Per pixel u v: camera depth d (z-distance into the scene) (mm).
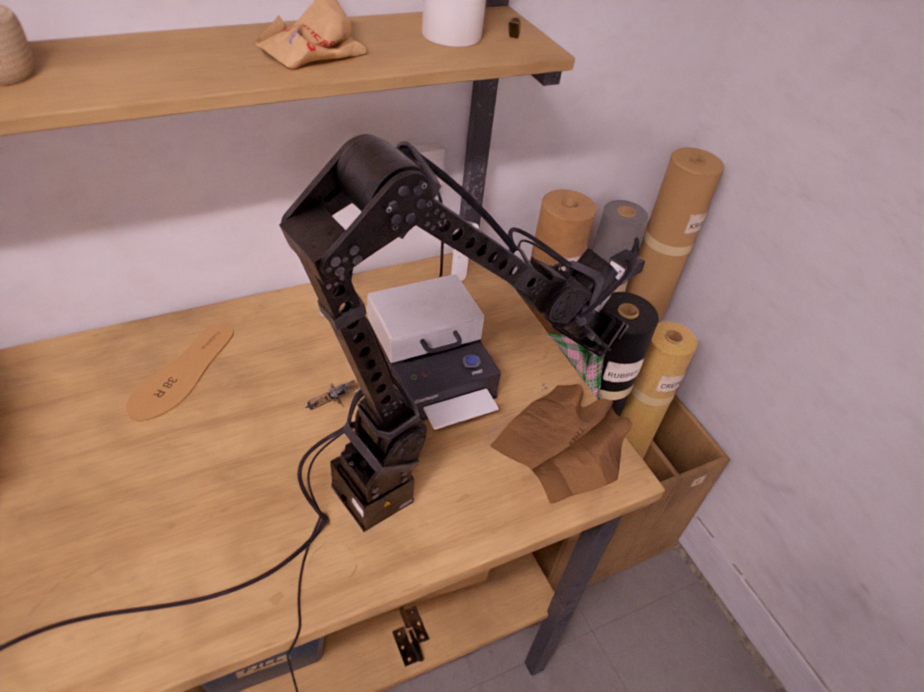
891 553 1347
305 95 832
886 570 1368
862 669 1487
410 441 901
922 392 1206
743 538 1751
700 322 1702
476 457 1089
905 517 1299
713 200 1559
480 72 916
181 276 1231
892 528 1331
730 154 1478
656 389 1424
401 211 621
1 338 1158
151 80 794
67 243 1094
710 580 1906
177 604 870
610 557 1793
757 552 1715
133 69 810
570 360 1282
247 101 806
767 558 1686
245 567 922
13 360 1136
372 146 621
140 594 881
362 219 597
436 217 693
